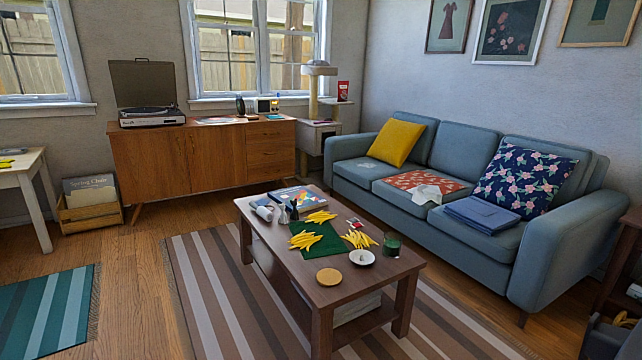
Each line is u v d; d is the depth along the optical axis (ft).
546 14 6.370
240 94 9.639
